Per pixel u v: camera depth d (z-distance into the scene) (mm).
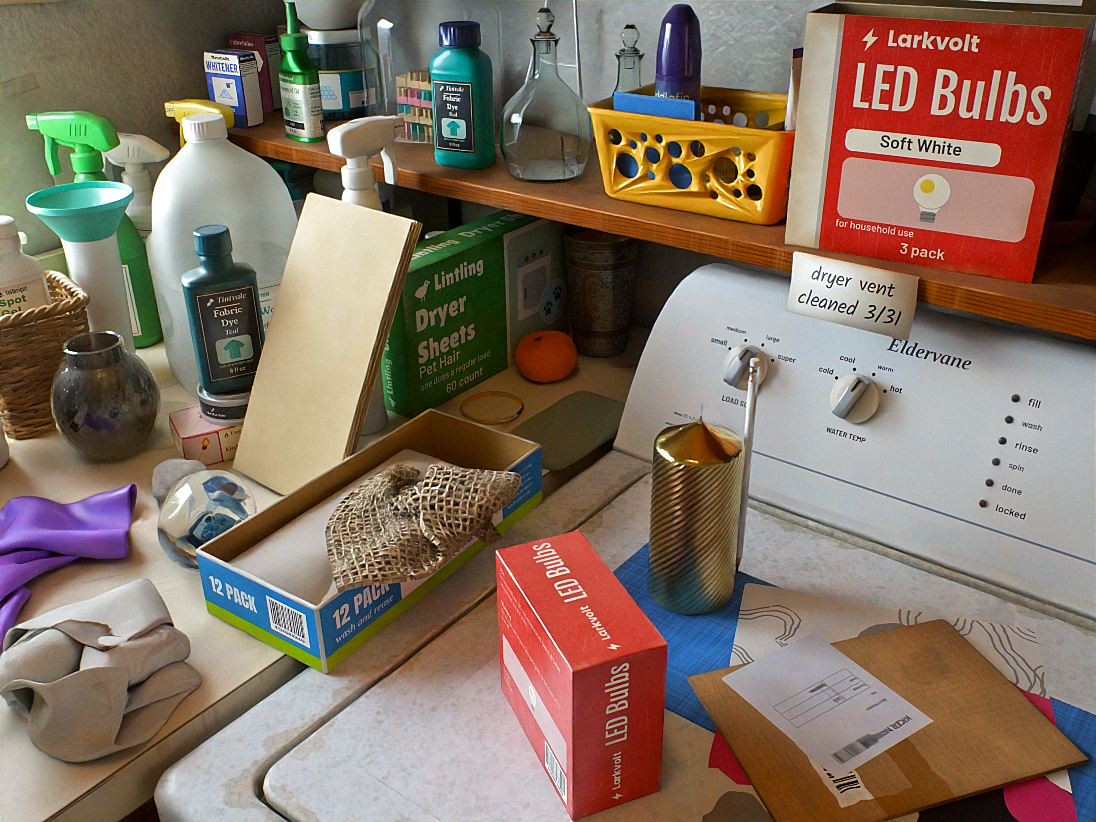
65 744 682
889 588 835
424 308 1059
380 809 646
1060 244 883
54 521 892
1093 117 892
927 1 815
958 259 823
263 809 648
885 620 795
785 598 819
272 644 778
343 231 939
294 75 1197
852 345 905
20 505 902
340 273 934
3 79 1169
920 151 804
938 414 864
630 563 863
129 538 909
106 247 1114
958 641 768
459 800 650
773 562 865
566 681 593
